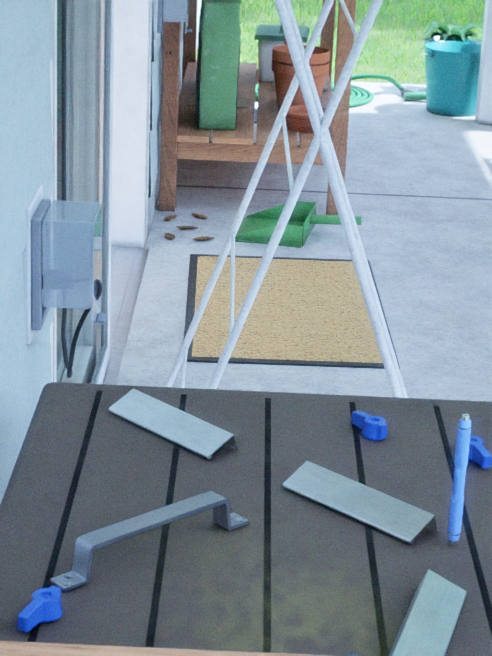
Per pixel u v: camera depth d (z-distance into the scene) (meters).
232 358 3.315
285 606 1.264
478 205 4.598
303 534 1.383
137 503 1.427
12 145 1.736
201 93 4.366
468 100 5.748
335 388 3.193
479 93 5.649
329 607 1.265
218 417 1.623
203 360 3.298
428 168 5.002
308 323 3.543
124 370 3.238
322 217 4.195
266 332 3.475
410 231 4.307
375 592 1.290
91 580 1.290
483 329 3.571
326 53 4.585
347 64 2.241
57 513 1.402
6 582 1.281
